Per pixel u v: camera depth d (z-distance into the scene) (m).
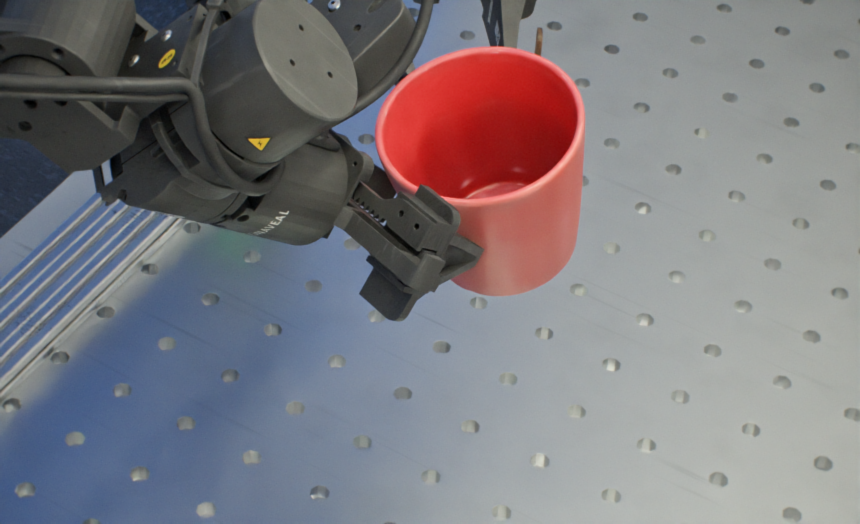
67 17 0.829
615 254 1.439
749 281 1.426
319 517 1.263
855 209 1.483
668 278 1.425
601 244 1.446
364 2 0.914
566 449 1.310
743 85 1.578
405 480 1.287
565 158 0.984
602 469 1.300
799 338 1.389
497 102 1.061
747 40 1.618
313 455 1.298
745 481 1.298
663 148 1.522
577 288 1.421
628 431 1.323
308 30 0.853
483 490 1.284
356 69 0.901
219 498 1.270
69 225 1.407
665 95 1.565
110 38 0.845
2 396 1.314
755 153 1.522
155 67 0.849
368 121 1.529
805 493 1.293
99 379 1.335
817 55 1.609
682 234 1.457
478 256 1.005
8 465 1.281
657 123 1.542
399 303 0.936
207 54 0.840
